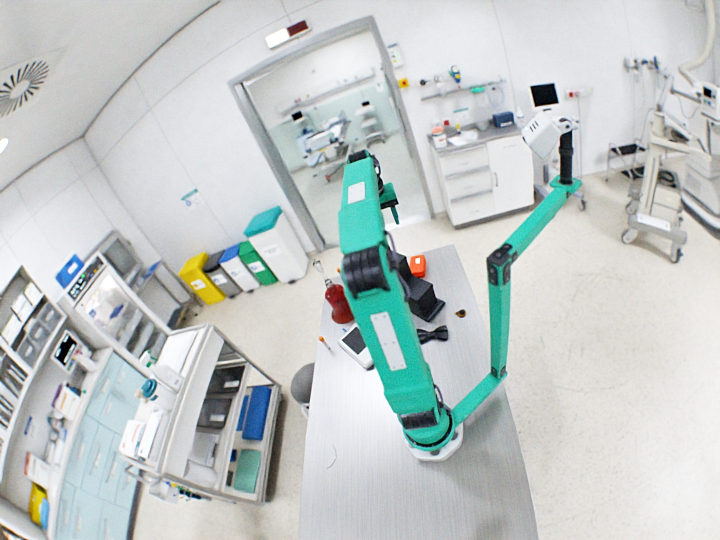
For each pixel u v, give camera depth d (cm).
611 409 110.9
